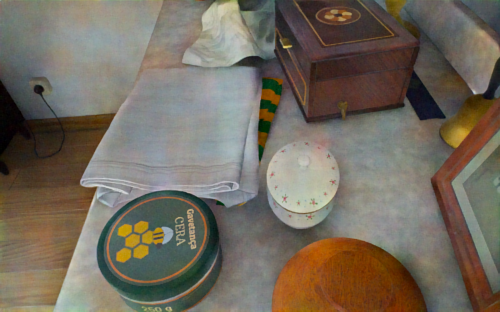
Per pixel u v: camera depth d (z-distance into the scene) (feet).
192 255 0.907
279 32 1.676
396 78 1.361
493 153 0.973
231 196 1.188
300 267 0.895
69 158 5.979
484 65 1.455
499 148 0.955
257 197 1.229
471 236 0.997
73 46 5.381
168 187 1.248
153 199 1.047
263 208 1.194
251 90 1.526
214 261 0.946
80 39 5.304
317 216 1.058
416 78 1.644
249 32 1.779
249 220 1.164
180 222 0.982
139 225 0.985
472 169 1.048
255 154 1.269
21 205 5.317
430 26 1.866
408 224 1.110
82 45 5.372
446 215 1.087
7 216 5.187
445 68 1.698
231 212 1.192
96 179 1.252
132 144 1.359
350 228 1.115
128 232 0.971
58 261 4.594
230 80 1.595
